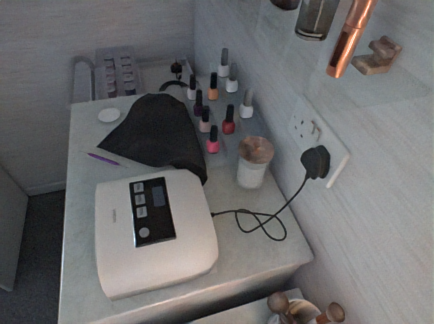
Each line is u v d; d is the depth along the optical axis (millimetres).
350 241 422
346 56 243
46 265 1351
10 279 1271
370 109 337
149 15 1057
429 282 304
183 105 765
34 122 1264
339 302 482
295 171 548
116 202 465
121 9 1014
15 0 909
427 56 261
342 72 256
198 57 1169
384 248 357
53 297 1261
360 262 408
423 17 258
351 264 430
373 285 391
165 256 423
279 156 604
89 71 1157
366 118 346
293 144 535
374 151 343
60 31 1013
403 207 318
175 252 426
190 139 681
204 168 622
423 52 264
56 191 1625
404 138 300
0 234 1259
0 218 1282
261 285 629
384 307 378
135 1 1008
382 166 336
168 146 675
